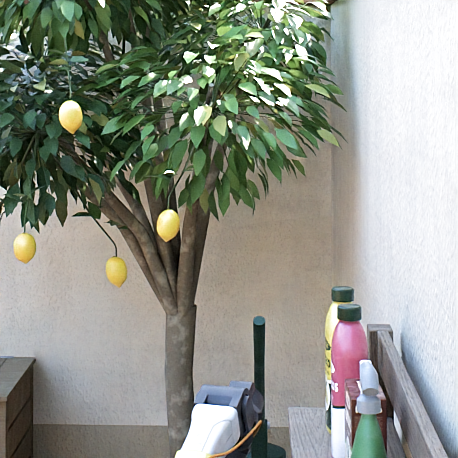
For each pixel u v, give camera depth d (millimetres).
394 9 2507
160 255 3995
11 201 3398
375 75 2911
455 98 1741
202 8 3974
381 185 2776
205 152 3568
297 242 4638
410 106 2250
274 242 4641
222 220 4652
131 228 3913
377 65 2862
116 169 3361
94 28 3446
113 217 4038
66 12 3209
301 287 4632
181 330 4047
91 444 4641
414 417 1802
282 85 3252
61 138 3676
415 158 2181
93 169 3554
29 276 4672
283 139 3216
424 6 2060
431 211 1983
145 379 4642
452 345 1773
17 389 4359
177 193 4662
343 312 2094
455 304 1746
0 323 4670
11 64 3625
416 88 2165
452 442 1776
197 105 3206
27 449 4545
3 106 3381
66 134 4254
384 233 2714
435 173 1938
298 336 4626
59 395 4652
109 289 4659
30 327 4665
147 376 4642
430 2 1989
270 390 4623
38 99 3335
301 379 4620
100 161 3380
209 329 4639
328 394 2240
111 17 3574
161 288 4013
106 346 4652
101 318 4656
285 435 4615
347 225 3821
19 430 4393
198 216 4019
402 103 2373
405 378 2006
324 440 2206
